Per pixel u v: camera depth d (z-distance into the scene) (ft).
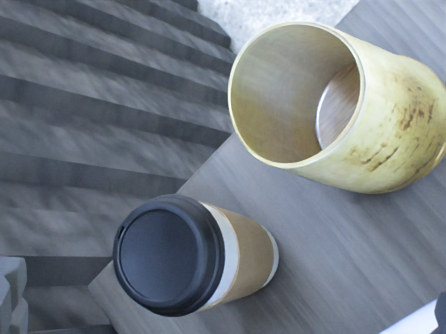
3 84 2.611
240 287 1.609
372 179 1.493
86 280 2.167
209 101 4.210
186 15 5.015
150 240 1.529
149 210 1.526
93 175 2.593
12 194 2.241
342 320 1.707
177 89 3.954
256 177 1.829
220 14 5.560
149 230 1.531
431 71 1.644
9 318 0.427
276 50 1.453
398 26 1.706
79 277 2.140
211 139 3.718
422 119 1.489
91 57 3.395
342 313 1.708
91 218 2.316
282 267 1.781
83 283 2.159
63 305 2.029
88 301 2.120
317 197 1.757
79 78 3.026
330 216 1.740
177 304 1.490
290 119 1.615
